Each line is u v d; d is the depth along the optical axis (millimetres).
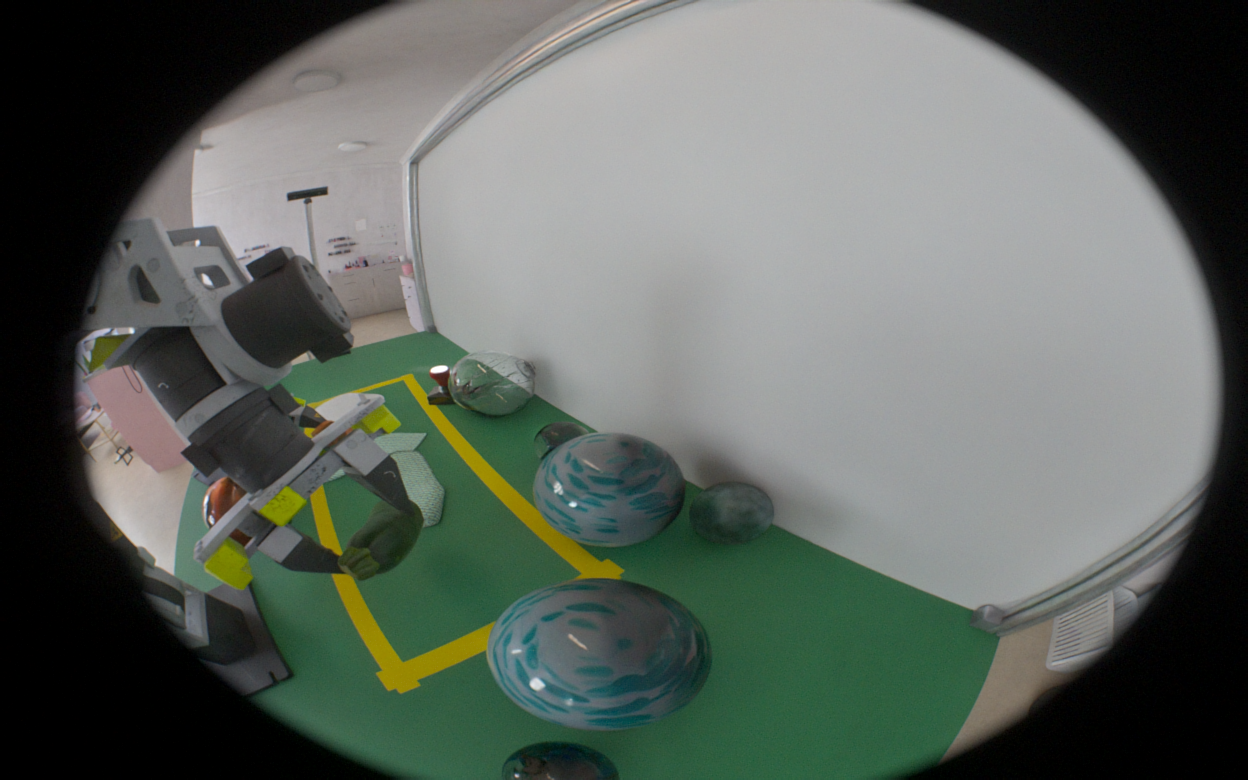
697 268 290
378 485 163
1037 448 148
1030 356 138
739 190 223
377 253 3679
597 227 345
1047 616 110
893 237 171
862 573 285
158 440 654
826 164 169
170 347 55
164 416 673
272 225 2281
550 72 246
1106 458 103
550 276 447
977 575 196
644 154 255
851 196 173
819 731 106
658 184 266
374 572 121
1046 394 136
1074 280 97
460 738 88
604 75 213
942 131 101
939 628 190
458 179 525
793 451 309
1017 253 118
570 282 423
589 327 438
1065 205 76
